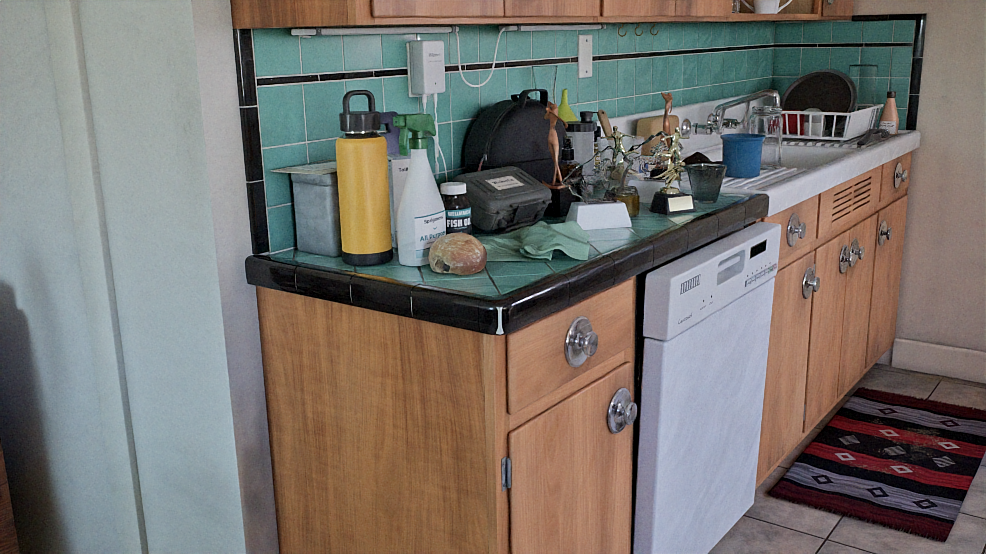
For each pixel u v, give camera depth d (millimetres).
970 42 3285
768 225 2199
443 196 1755
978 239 3407
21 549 2424
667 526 1959
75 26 1751
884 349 3515
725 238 2070
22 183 2008
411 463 1598
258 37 1665
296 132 1765
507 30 2152
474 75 2179
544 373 1545
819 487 2723
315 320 1666
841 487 2721
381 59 1925
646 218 2008
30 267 2068
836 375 3014
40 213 1990
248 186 1695
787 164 3234
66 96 1810
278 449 1814
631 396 1845
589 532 1754
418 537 1629
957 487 2697
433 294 1459
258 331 1767
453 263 1562
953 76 3340
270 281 1685
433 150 2096
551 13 1865
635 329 1842
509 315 1403
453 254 1563
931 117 3412
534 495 1572
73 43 1756
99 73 1757
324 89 1808
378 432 1631
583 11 1960
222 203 1661
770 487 2741
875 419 3182
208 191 1638
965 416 3188
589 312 1641
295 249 1799
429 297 1462
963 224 3426
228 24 1620
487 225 1876
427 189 1628
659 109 2944
